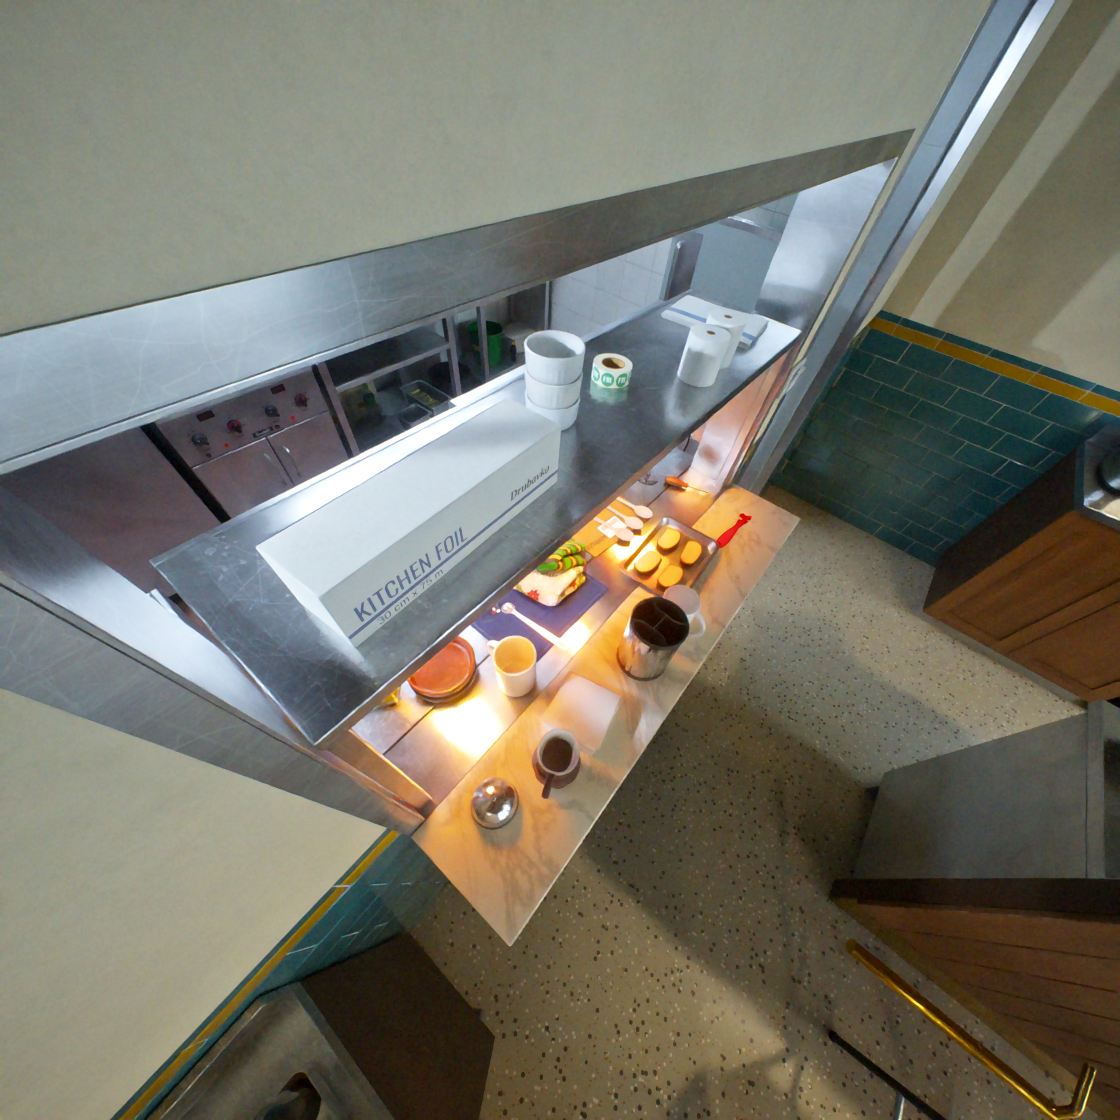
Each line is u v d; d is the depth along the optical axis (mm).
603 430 663
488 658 920
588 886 1485
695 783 1720
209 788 278
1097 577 1702
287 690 381
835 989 1384
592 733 798
